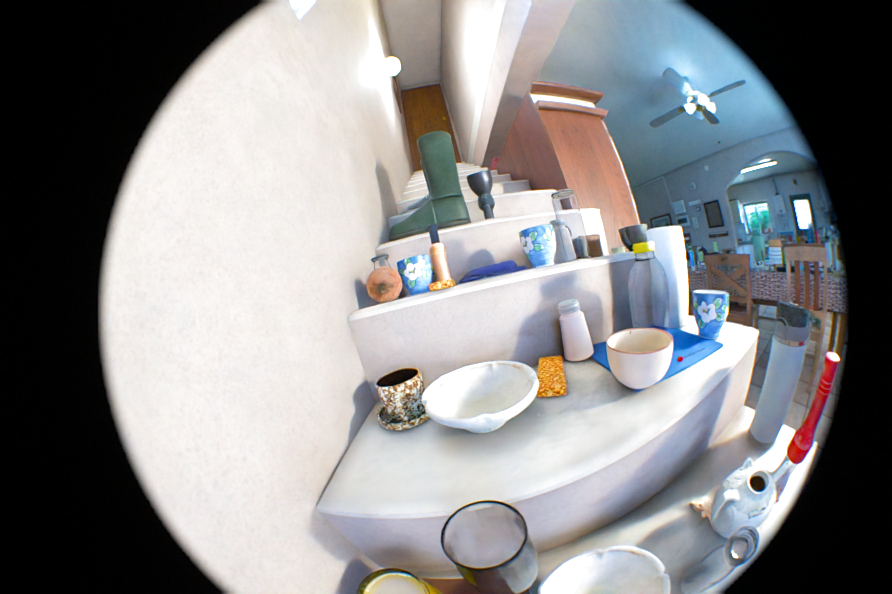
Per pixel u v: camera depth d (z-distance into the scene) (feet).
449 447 0.755
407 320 1.263
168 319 0.165
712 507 0.275
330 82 0.928
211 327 0.316
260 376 0.478
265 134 0.464
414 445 0.794
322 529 0.412
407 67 6.888
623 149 7.165
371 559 0.513
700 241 8.617
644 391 0.730
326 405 0.796
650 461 0.554
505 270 1.463
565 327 1.202
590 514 0.561
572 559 0.405
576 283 1.332
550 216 2.120
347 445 0.834
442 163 1.984
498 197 2.876
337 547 0.409
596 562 0.369
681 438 0.568
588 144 2.635
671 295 1.125
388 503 0.498
